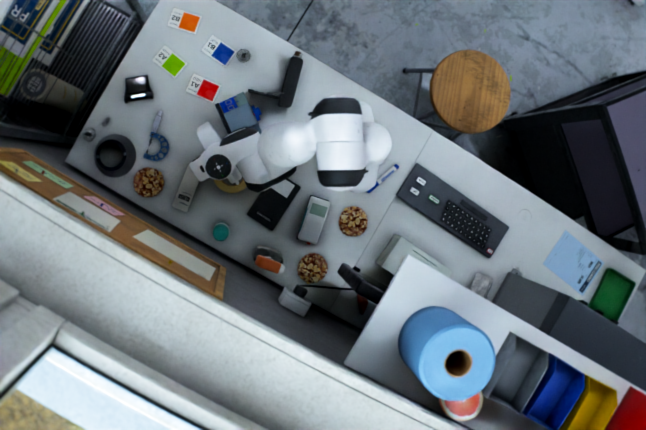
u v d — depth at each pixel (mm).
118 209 1806
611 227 2616
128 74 2092
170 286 1289
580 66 3260
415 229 2258
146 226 1810
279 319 1678
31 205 1239
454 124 2544
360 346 1577
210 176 1792
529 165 3046
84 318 1268
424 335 1431
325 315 2208
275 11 3029
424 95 3153
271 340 1324
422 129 2241
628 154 2194
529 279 2330
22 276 1244
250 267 2188
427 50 3141
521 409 1574
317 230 2150
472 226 2267
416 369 1423
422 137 2242
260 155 1648
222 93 2140
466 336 1404
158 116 2098
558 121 2523
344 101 1502
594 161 2586
